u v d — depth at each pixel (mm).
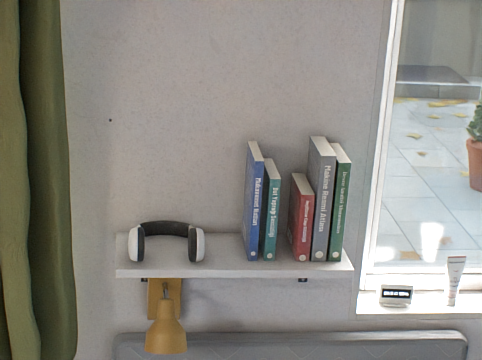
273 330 2269
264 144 2090
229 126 2065
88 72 1985
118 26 1956
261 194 1965
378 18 2014
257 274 1983
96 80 1993
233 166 2101
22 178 1871
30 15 1821
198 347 2198
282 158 2107
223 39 1992
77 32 1951
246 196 2062
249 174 2018
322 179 1968
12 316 1995
